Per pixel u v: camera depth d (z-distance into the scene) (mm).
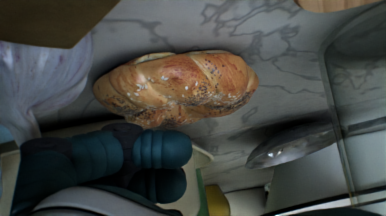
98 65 327
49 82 226
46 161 173
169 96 321
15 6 147
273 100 482
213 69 326
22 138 230
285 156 651
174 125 372
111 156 197
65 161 179
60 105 243
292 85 448
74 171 181
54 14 155
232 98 342
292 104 509
